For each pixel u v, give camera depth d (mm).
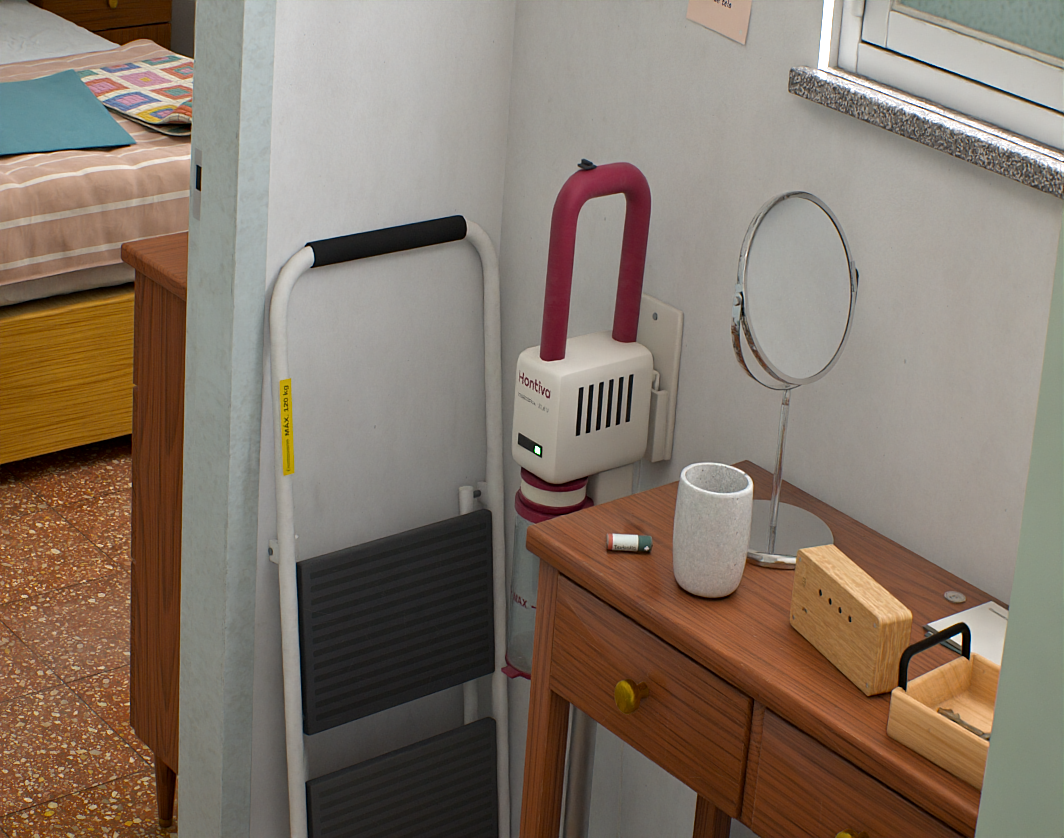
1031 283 2255
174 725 3359
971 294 2320
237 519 2750
